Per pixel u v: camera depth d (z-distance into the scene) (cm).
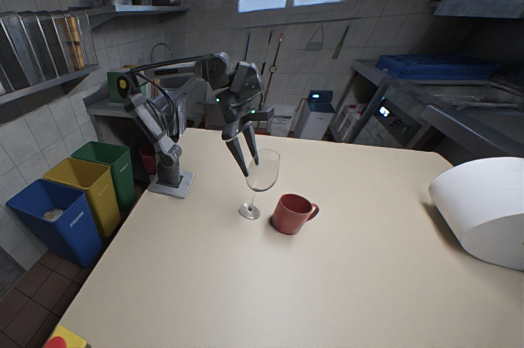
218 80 48.0
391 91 156.5
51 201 152.6
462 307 41.2
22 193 131.4
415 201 63.2
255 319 42.6
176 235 60.8
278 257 52.8
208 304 45.6
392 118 149.0
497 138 86.7
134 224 65.5
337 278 47.5
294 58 235.5
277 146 95.1
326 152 87.9
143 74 55.9
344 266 49.5
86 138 178.4
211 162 89.4
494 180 46.6
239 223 62.3
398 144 138.1
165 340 41.1
